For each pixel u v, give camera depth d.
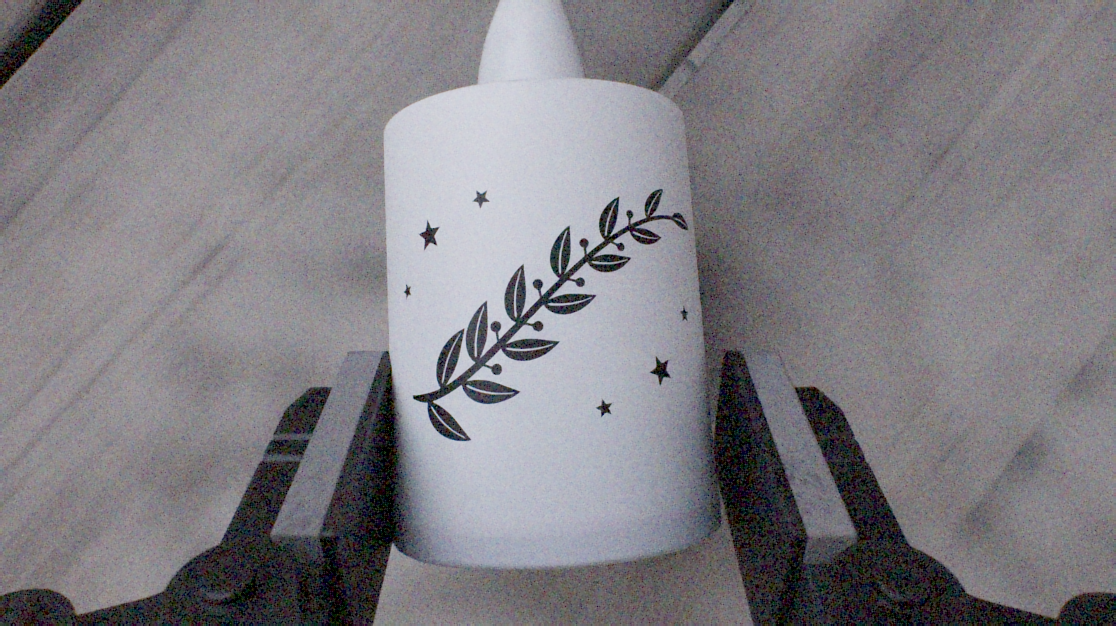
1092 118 0.146
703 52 0.911
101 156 0.139
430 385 0.098
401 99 0.142
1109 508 0.141
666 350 0.099
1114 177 0.145
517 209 0.095
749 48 0.144
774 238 0.142
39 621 0.071
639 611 0.136
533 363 0.093
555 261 0.094
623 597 0.136
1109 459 0.141
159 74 0.141
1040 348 0.142
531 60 0.111
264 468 0.096
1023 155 0.145
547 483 0.092
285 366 0.138
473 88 0.098
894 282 0.142
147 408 0.136
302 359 0.138
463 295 0.096
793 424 0.096
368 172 0.141
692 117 0.143
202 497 0.135
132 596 0.134
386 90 0.142
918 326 0.141
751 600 0.098
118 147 0.140
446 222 0.098
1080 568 0.140
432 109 0.100
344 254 0.139
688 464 0.099
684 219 0.106
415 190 0.102
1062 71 0.146
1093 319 0.143
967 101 0.145
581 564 0.091
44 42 0.141
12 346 0.136
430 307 0.099
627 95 0.100
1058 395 0.142
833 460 0.097
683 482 0.098
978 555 0.139
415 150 0.102
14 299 0.137
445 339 0.097
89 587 0.134
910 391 0.141
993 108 0.145
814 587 0.080
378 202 0.140
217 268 0.138
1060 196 0.144
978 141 0.145
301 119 0.141
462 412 0.095
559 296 0.094
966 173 0.144
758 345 0.140
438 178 0.099
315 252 0.139
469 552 0.093
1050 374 0.142
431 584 0.135
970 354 0.141
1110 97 0.146
